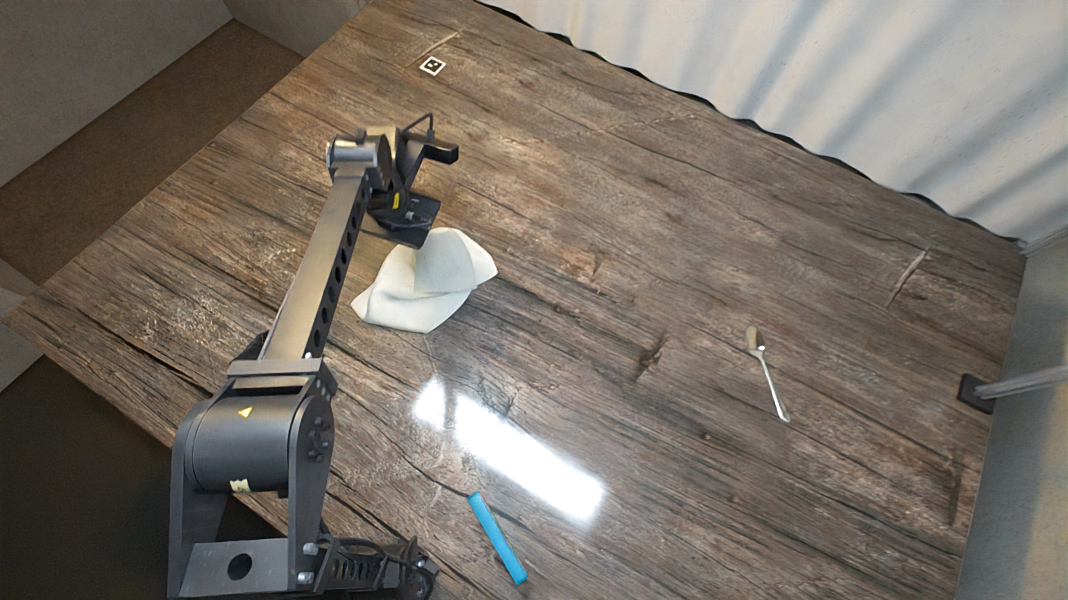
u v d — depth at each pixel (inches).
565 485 32.72
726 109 46.02
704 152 44.64
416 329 36.33
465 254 36.55
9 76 72.03
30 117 76.47
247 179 41.83
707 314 38.12
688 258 40.10
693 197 42.58
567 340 36.88
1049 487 39.65
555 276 39.04
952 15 31.89
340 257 18.73
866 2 33.77
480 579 30.37
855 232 41.63
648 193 42.60
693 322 37.81
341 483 32.34
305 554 13.00
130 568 57.73
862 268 40.23
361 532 31.21
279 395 14.04
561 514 32.00
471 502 29.33
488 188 42.28
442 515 31.75
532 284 38.68
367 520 31.50
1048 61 31.01
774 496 32.88
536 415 34.54
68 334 35.85
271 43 92.53
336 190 21.06
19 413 64.38
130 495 60.84
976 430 35.14
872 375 36.54
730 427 34.64
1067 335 46.07
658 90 47.57
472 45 49.24
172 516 12.35
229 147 43.13
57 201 77.10
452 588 30.13
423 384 35.17
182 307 36.97
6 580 56.94
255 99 86.87
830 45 37.12
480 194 42.00
